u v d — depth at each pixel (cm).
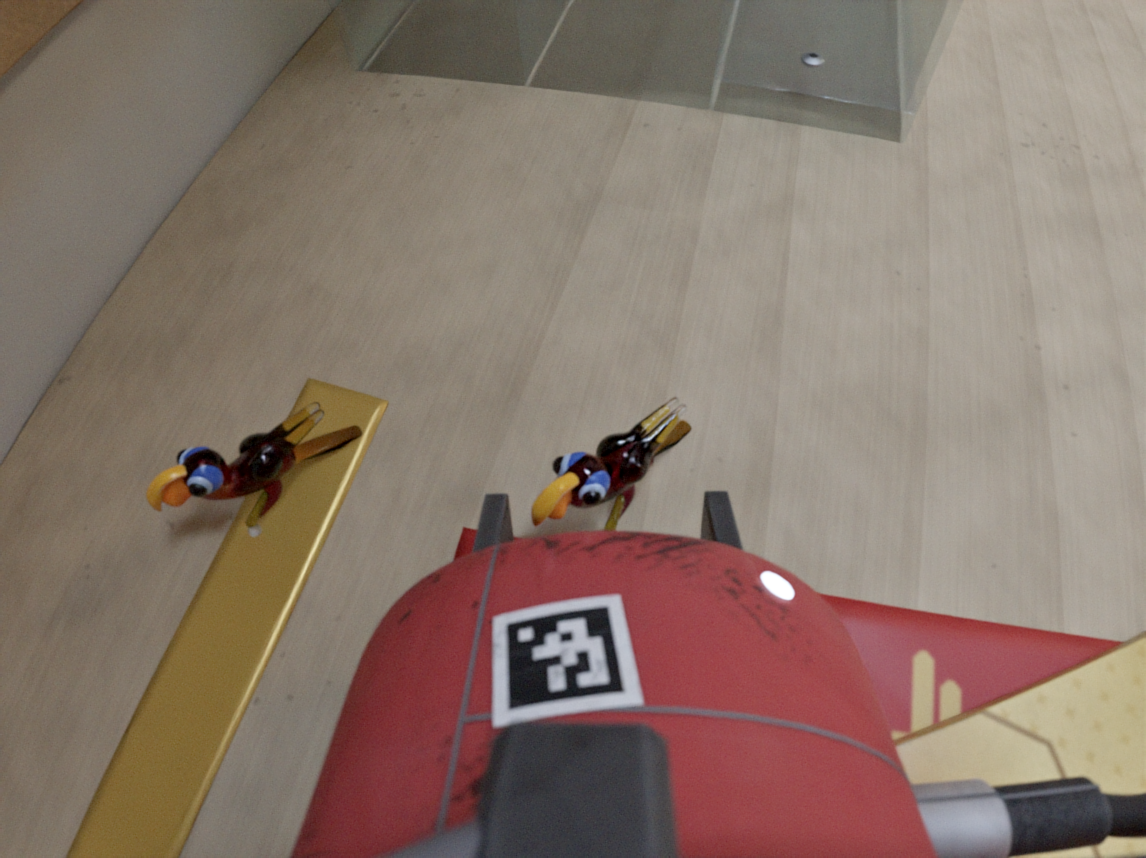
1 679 13.5
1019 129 20.6
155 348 17.8
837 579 13.9
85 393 17.2
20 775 12.5
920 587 13.7
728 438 15.6
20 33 13.1
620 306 17.6
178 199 21.1
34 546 15.1
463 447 15.8
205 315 18.2
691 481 15.2
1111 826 7.0
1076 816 6.9
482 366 16.9
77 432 16.6
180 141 20.5
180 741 12.8
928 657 13.0
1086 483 14.6
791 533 14.5
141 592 14.4
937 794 7.3
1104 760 11.0
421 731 6.5
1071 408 15.6
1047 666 12.7
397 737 6.6
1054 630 13.1
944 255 18.0
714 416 15.9
